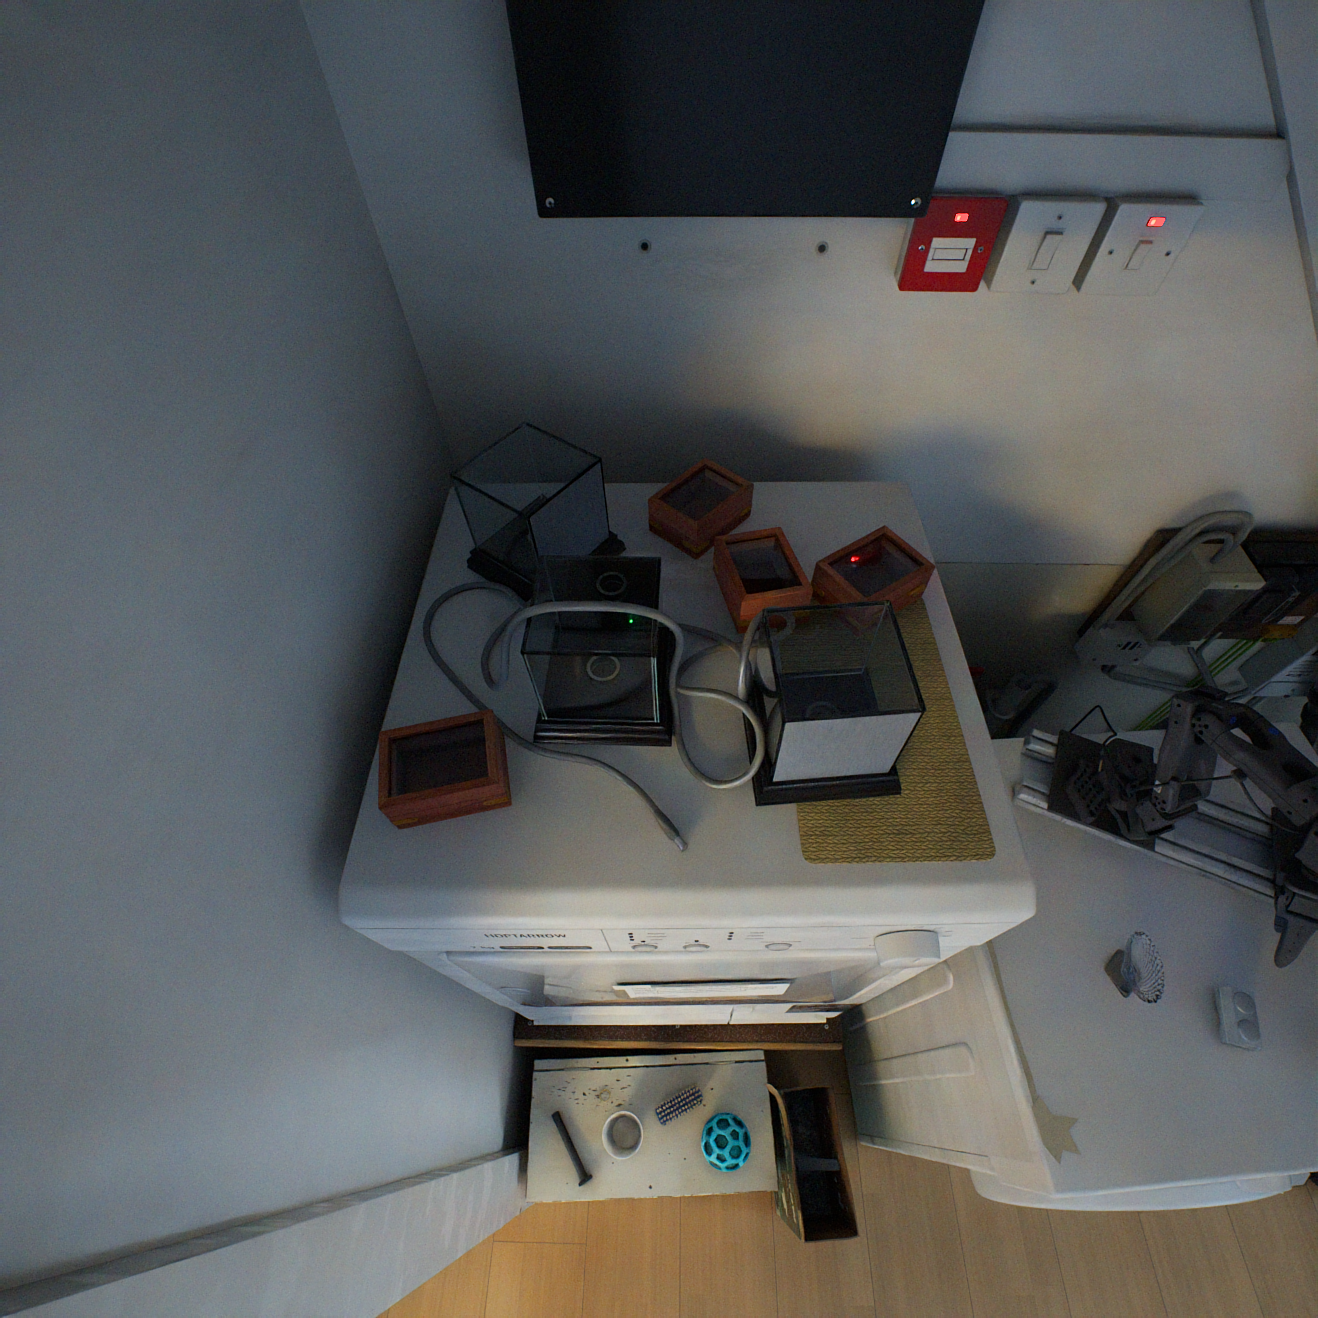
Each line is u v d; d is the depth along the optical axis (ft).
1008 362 2.514
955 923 1.792
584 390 2.649
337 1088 1.933
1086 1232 4.123
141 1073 1.211
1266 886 2.547
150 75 1.203
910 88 1.616
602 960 2.144
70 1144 1.060
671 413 2.736
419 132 1.918
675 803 1.886
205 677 1.394
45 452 1.021
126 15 1.144
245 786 1.528
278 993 1.649
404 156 1.970
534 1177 3.632
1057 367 2.526
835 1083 4.632
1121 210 1.968
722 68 1.590
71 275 1.057
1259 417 2.685
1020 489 3.040
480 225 2.135
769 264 2.232
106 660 1.142
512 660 2.178
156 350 1.242
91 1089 1.102
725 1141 3.546
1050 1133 2.178
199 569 1.372
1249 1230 4.106
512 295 2.329
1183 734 2.179
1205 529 3.225
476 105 1.864
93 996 1.110
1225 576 3.038
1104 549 3.358
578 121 1.685
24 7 0.960
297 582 1.739
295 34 1.661
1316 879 1.901
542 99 1.646
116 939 1.160
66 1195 1.050
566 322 2.412
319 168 1.795
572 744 1.998
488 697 2.096
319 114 1.786
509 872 1.775
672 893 1.746
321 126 1.798
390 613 2.317
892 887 1.746
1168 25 1.688
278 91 1.598
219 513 1.431
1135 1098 2.233
